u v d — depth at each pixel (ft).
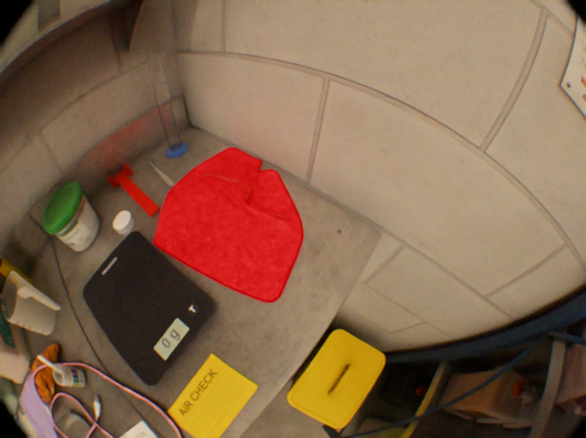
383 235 1.315
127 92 1.073
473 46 0.391
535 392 0.631
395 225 1.200
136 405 0.549
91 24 0.438
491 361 1.377
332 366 2.131
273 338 0.877
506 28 0.245
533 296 0.743
